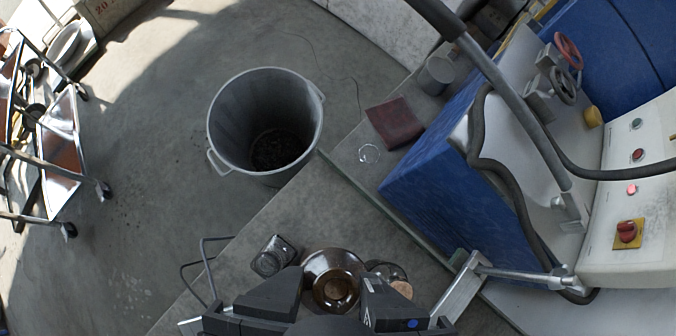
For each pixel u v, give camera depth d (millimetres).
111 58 1070
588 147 332
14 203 632
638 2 162
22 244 594
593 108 327
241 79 723
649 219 159
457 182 351
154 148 993
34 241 648
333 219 343
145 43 1134
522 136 300
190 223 939
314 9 1356
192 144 1032
